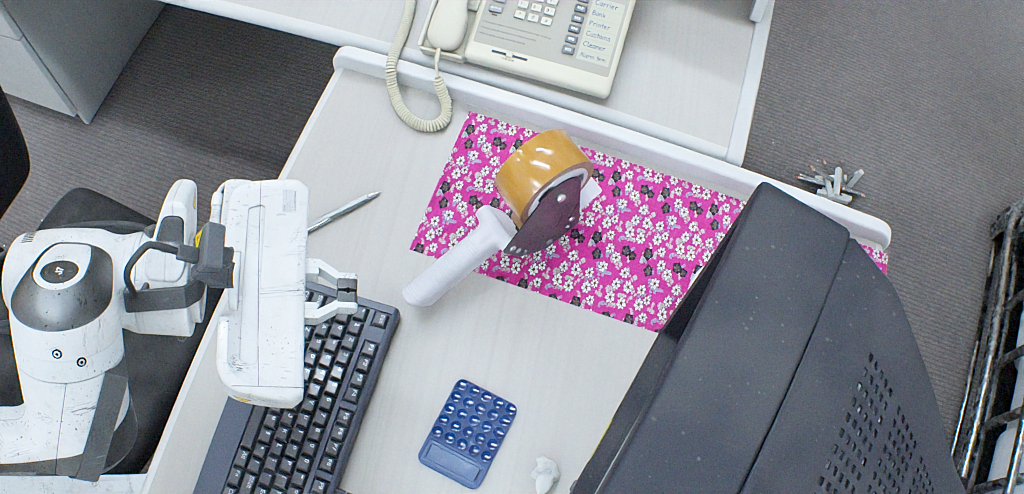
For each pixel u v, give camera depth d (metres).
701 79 1.070
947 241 1.829
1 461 0.494
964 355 1.709
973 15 2.162
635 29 1.098
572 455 0.890
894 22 2.109
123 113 1.851
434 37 1.008
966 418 1.646
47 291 0.484
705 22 1.112
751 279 0.511
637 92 1.055
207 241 0.554
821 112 1.954
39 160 1.787
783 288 0.510
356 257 0.971
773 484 0.457
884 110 1.974
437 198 1.007
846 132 1.935
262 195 0.665
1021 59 2.110
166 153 1.810
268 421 0.859
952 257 1.811
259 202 0.662
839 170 1.824
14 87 1.716
